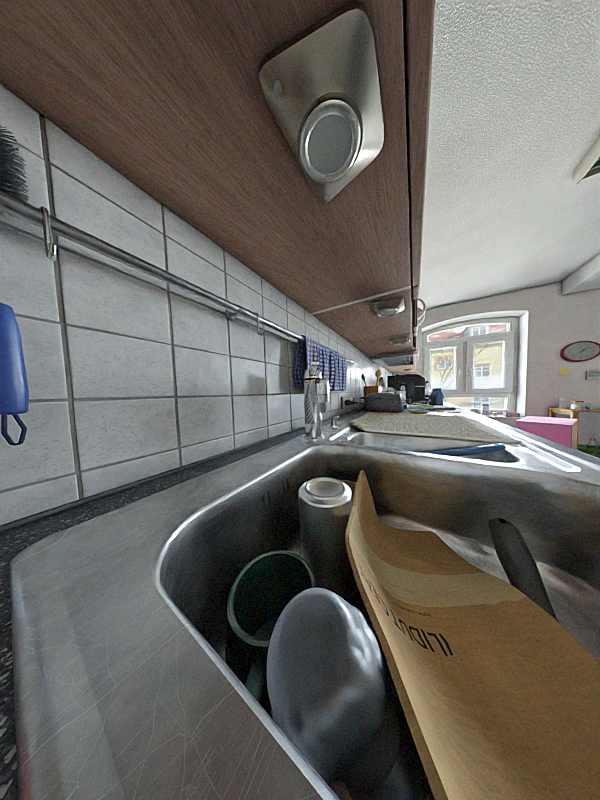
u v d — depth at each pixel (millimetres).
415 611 164
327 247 352
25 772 56
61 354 192
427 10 135
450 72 699
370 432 549
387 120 189
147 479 249
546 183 1085
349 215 289
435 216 1277
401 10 134
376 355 1409
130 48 147
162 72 158
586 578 221
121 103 174
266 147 207
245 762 57
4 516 165
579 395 2067
